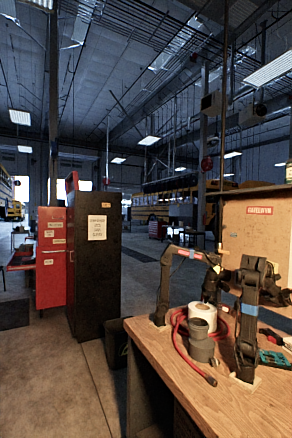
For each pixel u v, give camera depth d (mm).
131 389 1178
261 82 5429
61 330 2590
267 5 4832
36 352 2179
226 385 755
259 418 635
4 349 2218
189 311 1143
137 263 6091
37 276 2783
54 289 2882
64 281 2935
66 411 1539
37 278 2783
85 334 2345
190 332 915
